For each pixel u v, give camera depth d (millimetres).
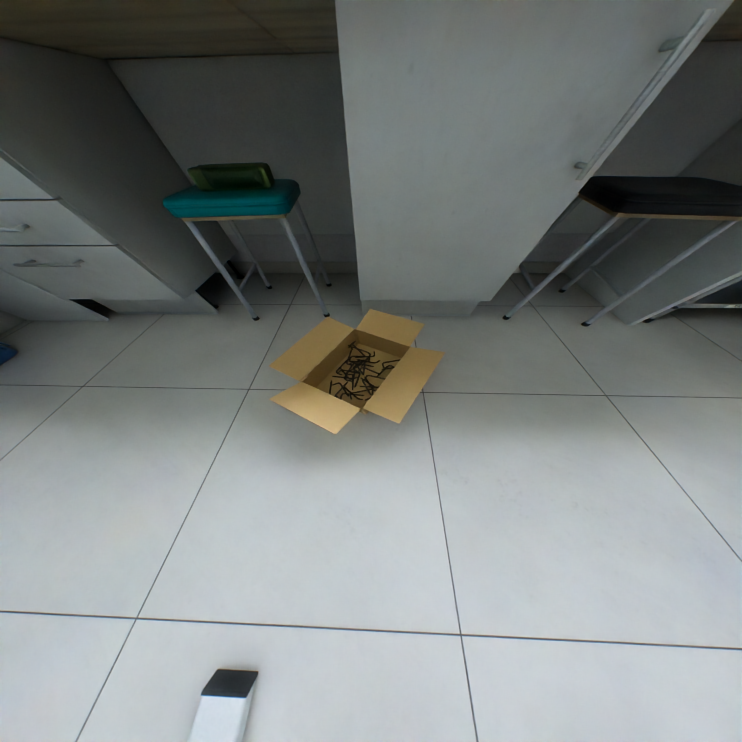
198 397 641
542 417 583
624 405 604
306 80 539
